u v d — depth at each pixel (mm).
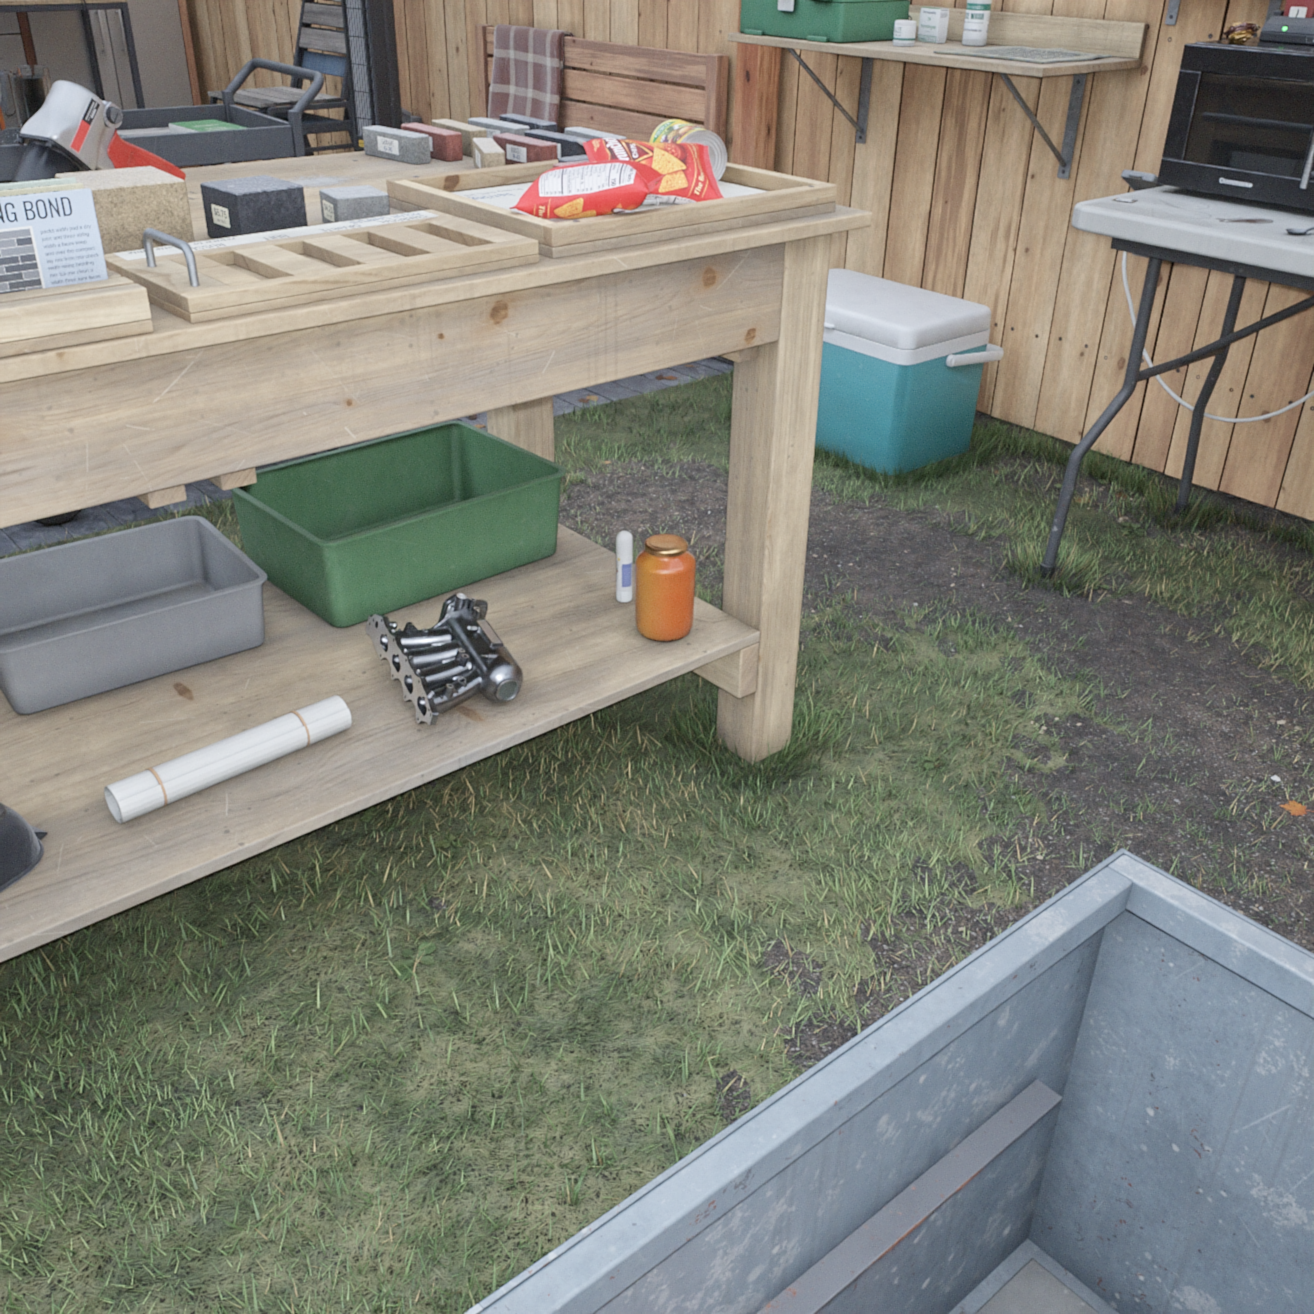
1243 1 2652
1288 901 1820
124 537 1962
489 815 1952
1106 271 3066
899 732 2164
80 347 1123
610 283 1514
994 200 3237
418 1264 1305
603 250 1483
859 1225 955
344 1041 1541
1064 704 2263
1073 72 2701
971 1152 1014
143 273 1253
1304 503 2879
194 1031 1568
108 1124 1445
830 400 3239
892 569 2724
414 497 2293
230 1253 1308
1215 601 2621
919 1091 930
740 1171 746
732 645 1930
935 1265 1099
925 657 2396
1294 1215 992
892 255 3532
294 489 2127
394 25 4509
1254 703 2280
